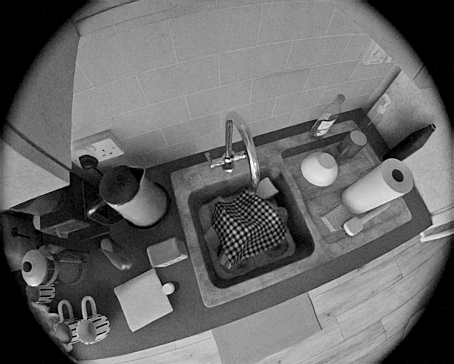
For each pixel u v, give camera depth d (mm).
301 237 780
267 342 1312
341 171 793
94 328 579
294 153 817
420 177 737
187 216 720
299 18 425
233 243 715
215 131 726
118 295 612
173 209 732
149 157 734
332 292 1433
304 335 1320
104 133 540
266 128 820
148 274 637
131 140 621
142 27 347
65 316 591
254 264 823
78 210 540
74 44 285
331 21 450
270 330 1342
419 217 717
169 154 759
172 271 656
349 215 693
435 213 710
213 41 423
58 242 683
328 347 1293
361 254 672
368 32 309
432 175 679
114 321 595
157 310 601
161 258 558
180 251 565
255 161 428
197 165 793
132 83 449
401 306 1369
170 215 724
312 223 711
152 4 315
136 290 625
